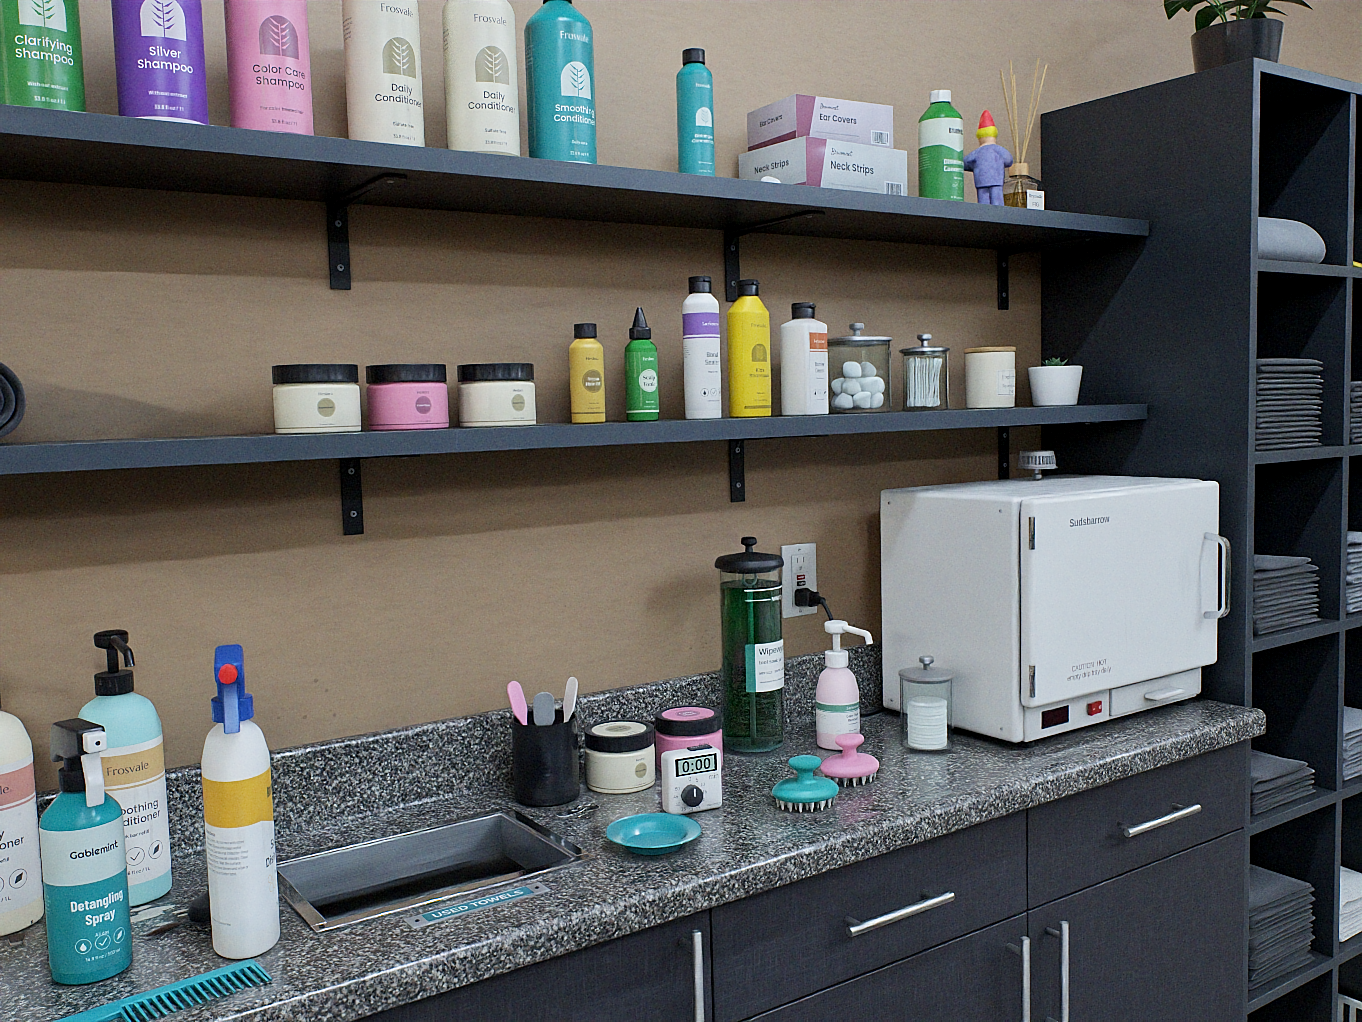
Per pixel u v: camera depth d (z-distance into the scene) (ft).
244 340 4.631
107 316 4.358
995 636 5.608
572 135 4.795
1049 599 5.491
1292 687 7.063
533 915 3.915
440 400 4.588
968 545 5.705
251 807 3.642
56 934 3.516
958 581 5.774
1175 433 6.512
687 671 5.893
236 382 4.624
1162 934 5.935
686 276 5.758
